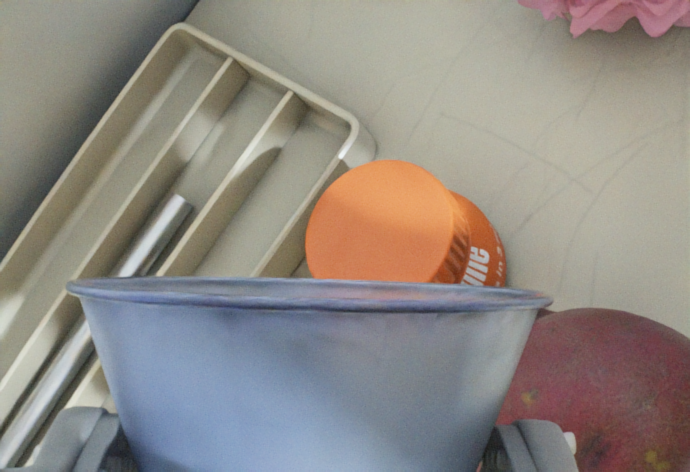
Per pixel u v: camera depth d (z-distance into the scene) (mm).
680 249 326
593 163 349
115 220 402
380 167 323
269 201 395
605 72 360
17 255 420
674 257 326
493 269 331
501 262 337
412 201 314
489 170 365
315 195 366
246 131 412
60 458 128
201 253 394
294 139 401
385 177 321
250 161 389
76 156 420
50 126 429
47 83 416
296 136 401
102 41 427
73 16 409
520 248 349
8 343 425
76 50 419
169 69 435
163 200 417
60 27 406
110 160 434
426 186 314
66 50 415
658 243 330
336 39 414
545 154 358
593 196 345
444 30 394
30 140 424
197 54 438
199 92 430
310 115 401
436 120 381
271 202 395
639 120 348
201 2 453
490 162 366
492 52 382
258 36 432
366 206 320
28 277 430
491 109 373
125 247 413
